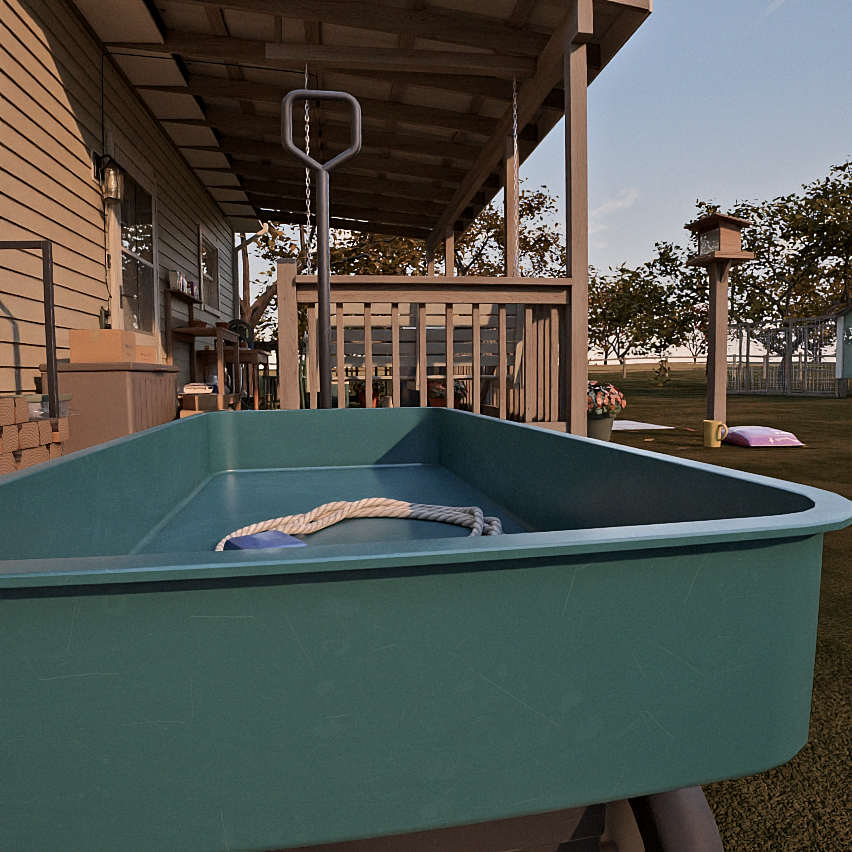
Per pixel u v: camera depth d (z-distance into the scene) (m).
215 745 0.195
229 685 0.194
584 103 3.046
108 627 0.186
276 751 0.199
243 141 5.620
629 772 0.224
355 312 3.373
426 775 0.209
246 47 3.855
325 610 0.198
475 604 0.207
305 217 8.162
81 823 0.189
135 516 0.571
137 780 0.191
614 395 3.562
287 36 3.838
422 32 3.406
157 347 4.965
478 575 0.207
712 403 3.975
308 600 0.197
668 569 0.220
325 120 5.141
